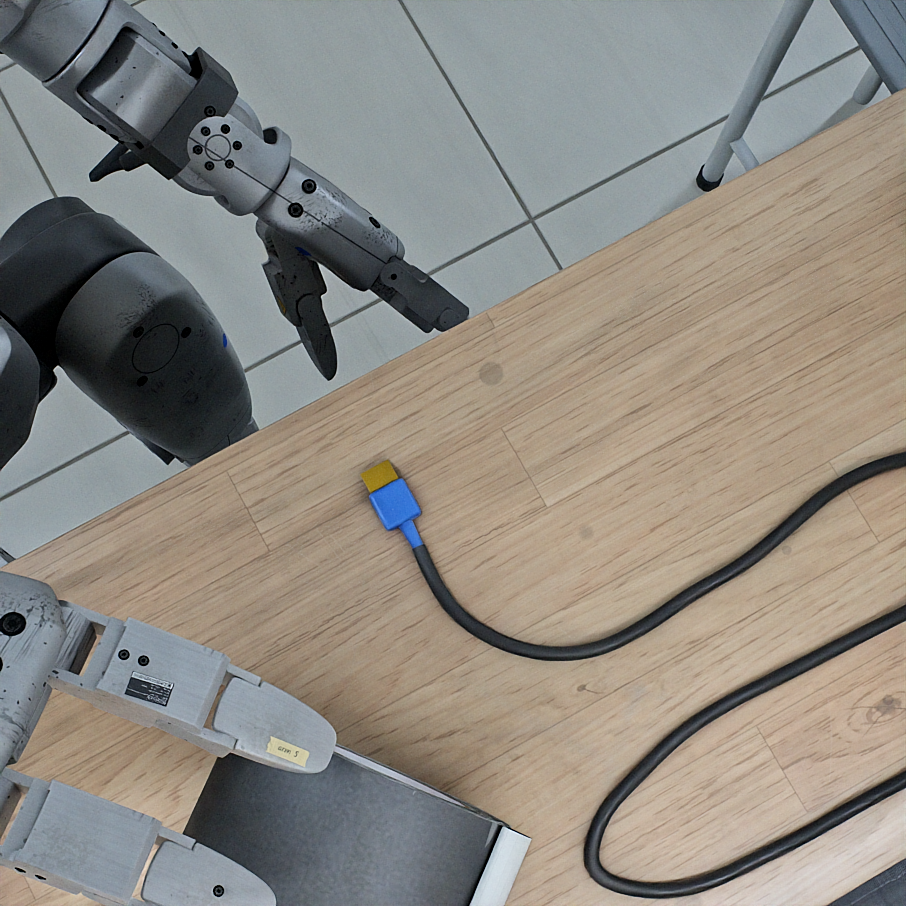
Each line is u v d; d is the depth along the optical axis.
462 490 0.639
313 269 0.825
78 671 0.472
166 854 0.442
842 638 0.620
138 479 1.558
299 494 0.639
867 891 0.604
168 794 0.614
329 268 0.801
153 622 0.629
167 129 0.747
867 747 0.616
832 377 0.648
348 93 1.643
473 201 1.617
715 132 1.631
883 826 0.610
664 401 0.646
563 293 0.656
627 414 0.645
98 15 0.713
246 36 1.658
